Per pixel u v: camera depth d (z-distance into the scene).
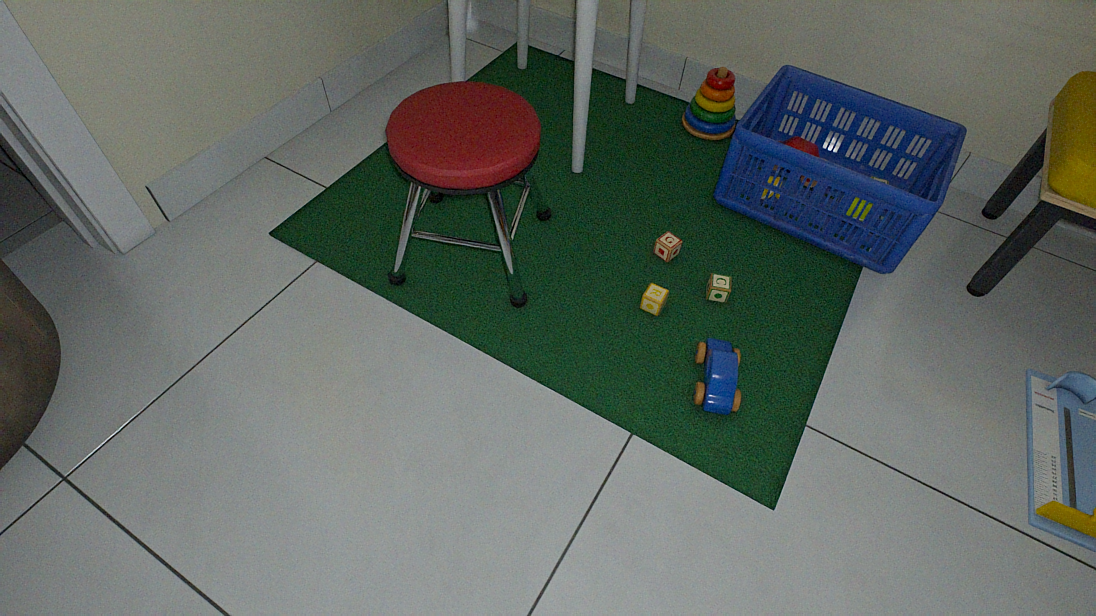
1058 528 0.773
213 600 0.689
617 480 0.800
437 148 0.800
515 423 0.846
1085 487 0.810
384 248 1.034
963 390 0.911
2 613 0.670
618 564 0.734
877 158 1.160
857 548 0.758
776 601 0.715
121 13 0.857
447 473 0.796
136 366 0.876
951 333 0.979
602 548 0.745
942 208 1.172
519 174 0.831
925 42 1.076
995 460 0.841
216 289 0.971
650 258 1.046
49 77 0.803
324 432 0.825
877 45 1.120
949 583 0.735
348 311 0.955
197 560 0.715
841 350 0.949
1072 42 0.966
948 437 0.861
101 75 0.869
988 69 1.053
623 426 0.844
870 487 0.809
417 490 0.780
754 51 1.248
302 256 1.023
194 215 1.073
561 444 0.829
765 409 0.870
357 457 0.805
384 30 1.325
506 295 0.981
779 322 0.971
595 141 1.246
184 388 0.857
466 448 0.820
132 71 0.904
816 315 0.983
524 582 0.717
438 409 0.854
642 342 0.934
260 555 0.722
